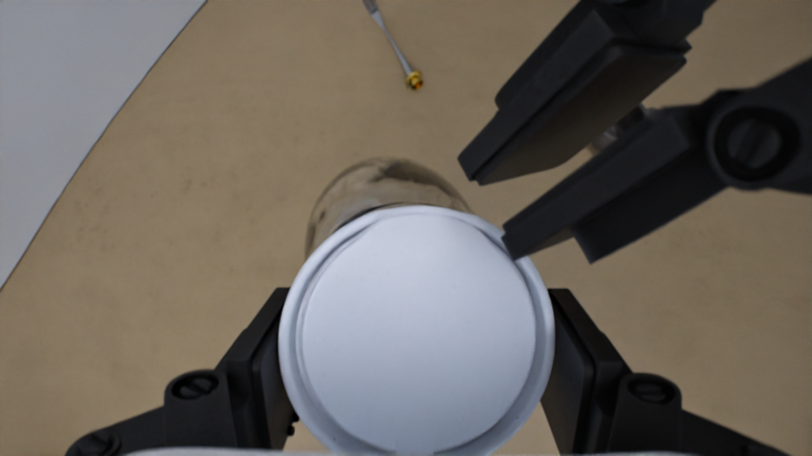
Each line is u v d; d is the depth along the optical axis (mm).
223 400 85
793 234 495
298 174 559
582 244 84
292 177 559
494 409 111
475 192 537
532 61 82
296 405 108
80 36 486
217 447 73
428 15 599
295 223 544
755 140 52
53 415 511
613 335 487
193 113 591
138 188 571
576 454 98
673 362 475
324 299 106
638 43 67
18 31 428
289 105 582
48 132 514
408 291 107
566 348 104
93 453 76
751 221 503
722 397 460
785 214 501
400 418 109
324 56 596
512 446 469
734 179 55
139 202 567
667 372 473
